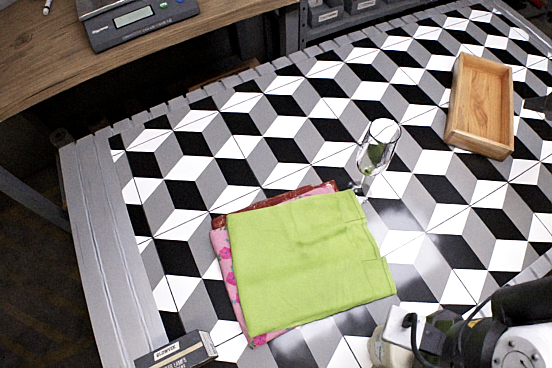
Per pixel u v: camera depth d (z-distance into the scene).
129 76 1.494
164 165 0.723
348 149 0.723
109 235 0.648
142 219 0.662
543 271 0.574
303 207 0.628
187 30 0.792
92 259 0.625
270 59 1.793
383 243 0.617
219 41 1.582
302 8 1.185
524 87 0.803
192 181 0.700
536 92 0.794
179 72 1.620
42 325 1.275
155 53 1.464
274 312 0.540
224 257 0.587
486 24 0.937
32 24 0.854
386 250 0.611
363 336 0.541
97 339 0.552
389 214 0.645
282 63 0.866
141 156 0.738
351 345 0.535
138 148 0.749
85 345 1.237
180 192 0.688
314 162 0.711
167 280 0.600
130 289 0.595
